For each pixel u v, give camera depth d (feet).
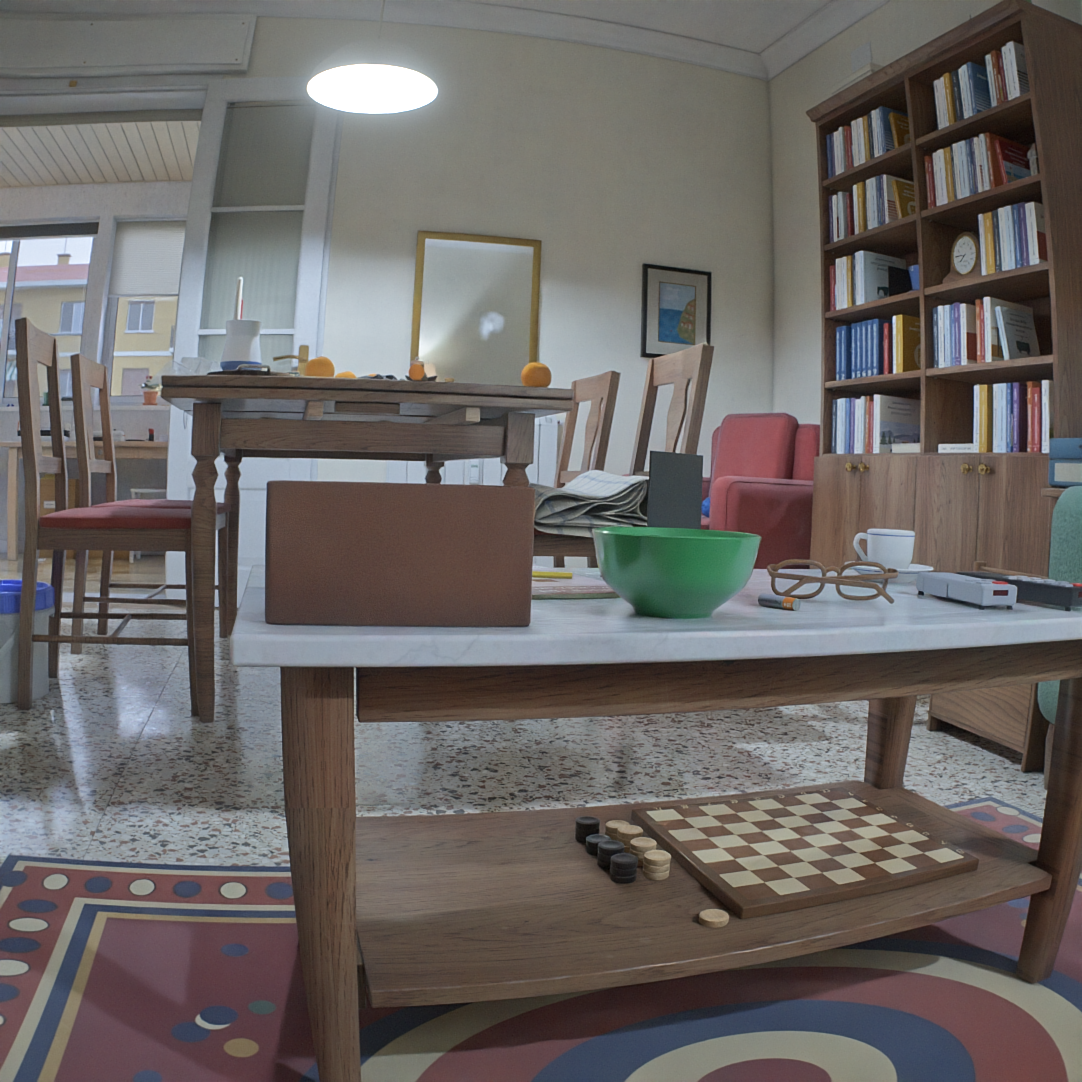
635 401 14.189
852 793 3.876
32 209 18.228
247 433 6.581
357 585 2.167
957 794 5.458
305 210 12.154
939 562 9.216
